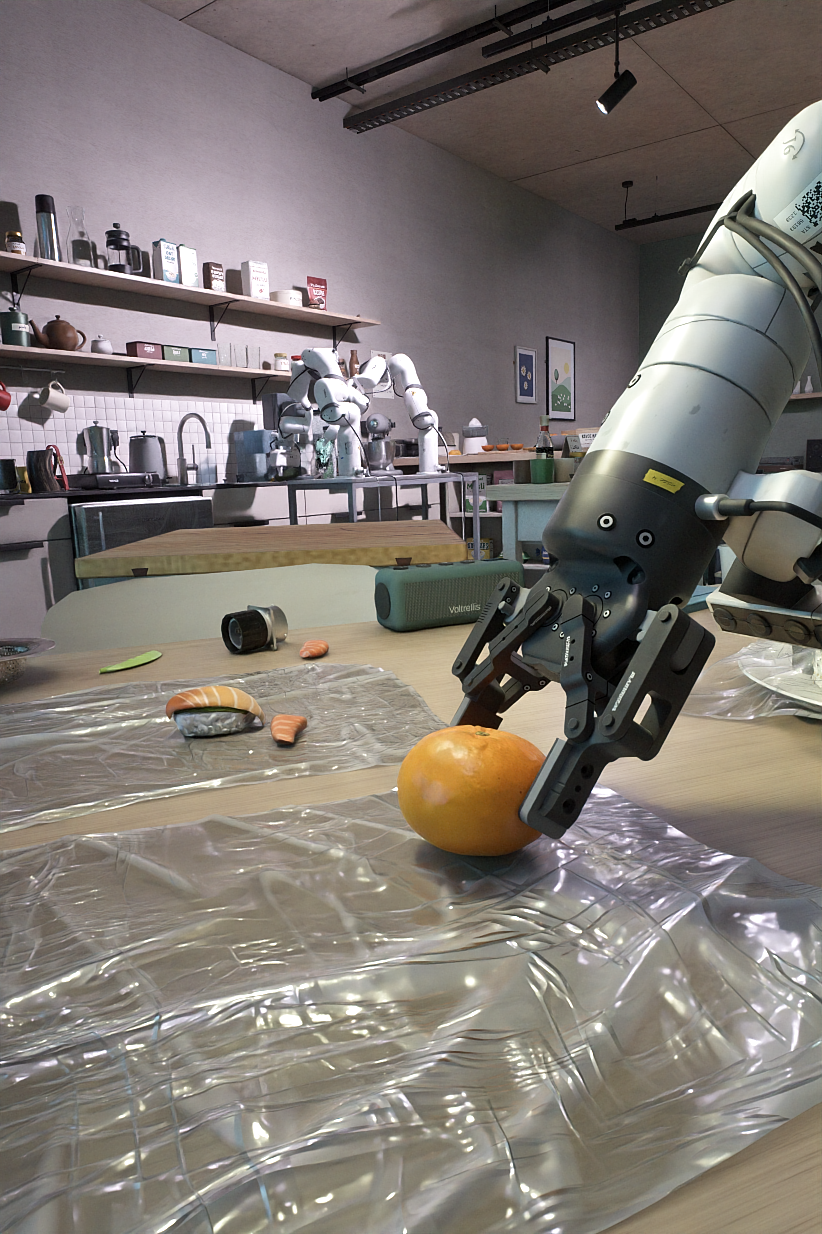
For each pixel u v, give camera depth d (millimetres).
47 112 3399
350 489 3328
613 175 6154
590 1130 219
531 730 552
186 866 377
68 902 348
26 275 3379
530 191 6441
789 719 555
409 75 4474
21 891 359
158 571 1359
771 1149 211
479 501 4729
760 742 512
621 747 330
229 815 432
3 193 3283
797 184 376
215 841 402
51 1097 238
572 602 374
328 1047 254
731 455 369
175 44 3851
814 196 374
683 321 390
